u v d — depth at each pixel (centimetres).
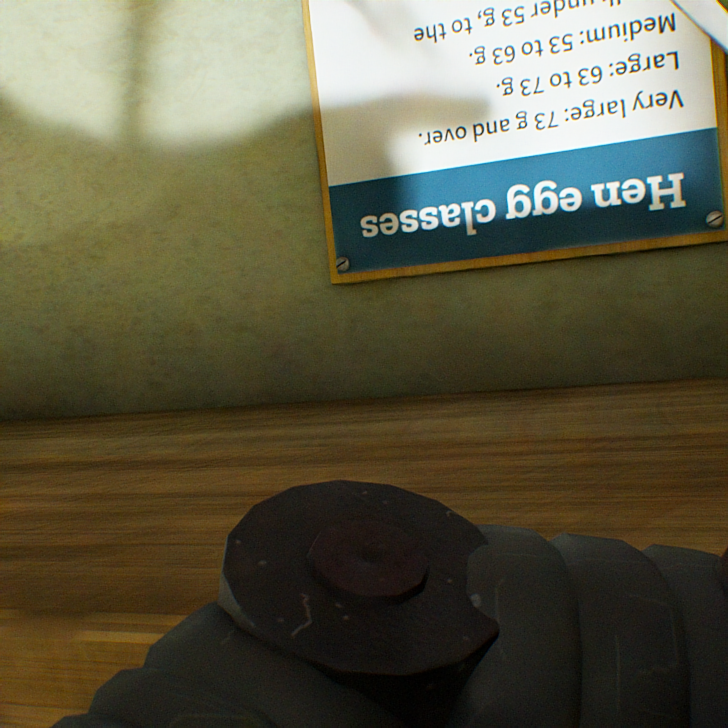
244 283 43.0
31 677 14.2
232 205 42.8
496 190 37.7
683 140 35.0
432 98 38.3
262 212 42.3
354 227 40.1
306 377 42.3
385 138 39.2
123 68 44.2
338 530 5.0
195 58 42.8
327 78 39.9
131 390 45.8
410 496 5.4
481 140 37.7
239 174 42.5
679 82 34.8
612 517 16.4
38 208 46.8
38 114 46.2
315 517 5.2
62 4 45.1
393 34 38.6
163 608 13.9
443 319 39.7
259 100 41.8
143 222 44.6
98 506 22.3
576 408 30.8
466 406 34.3
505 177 37.5
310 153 41.1
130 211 44.8
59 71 45.5
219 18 42.1
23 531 20.3
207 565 16.0
